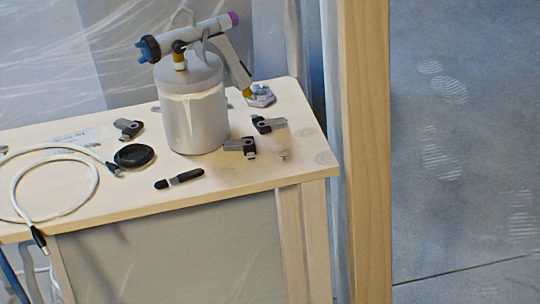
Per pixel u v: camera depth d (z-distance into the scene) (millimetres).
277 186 1325
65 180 1361
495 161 2581
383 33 1219
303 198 1365
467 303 2142
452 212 2416
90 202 1311
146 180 1342
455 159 2605
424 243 2326
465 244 2309
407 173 2572
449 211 2420
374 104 1281
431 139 2696
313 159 1348
